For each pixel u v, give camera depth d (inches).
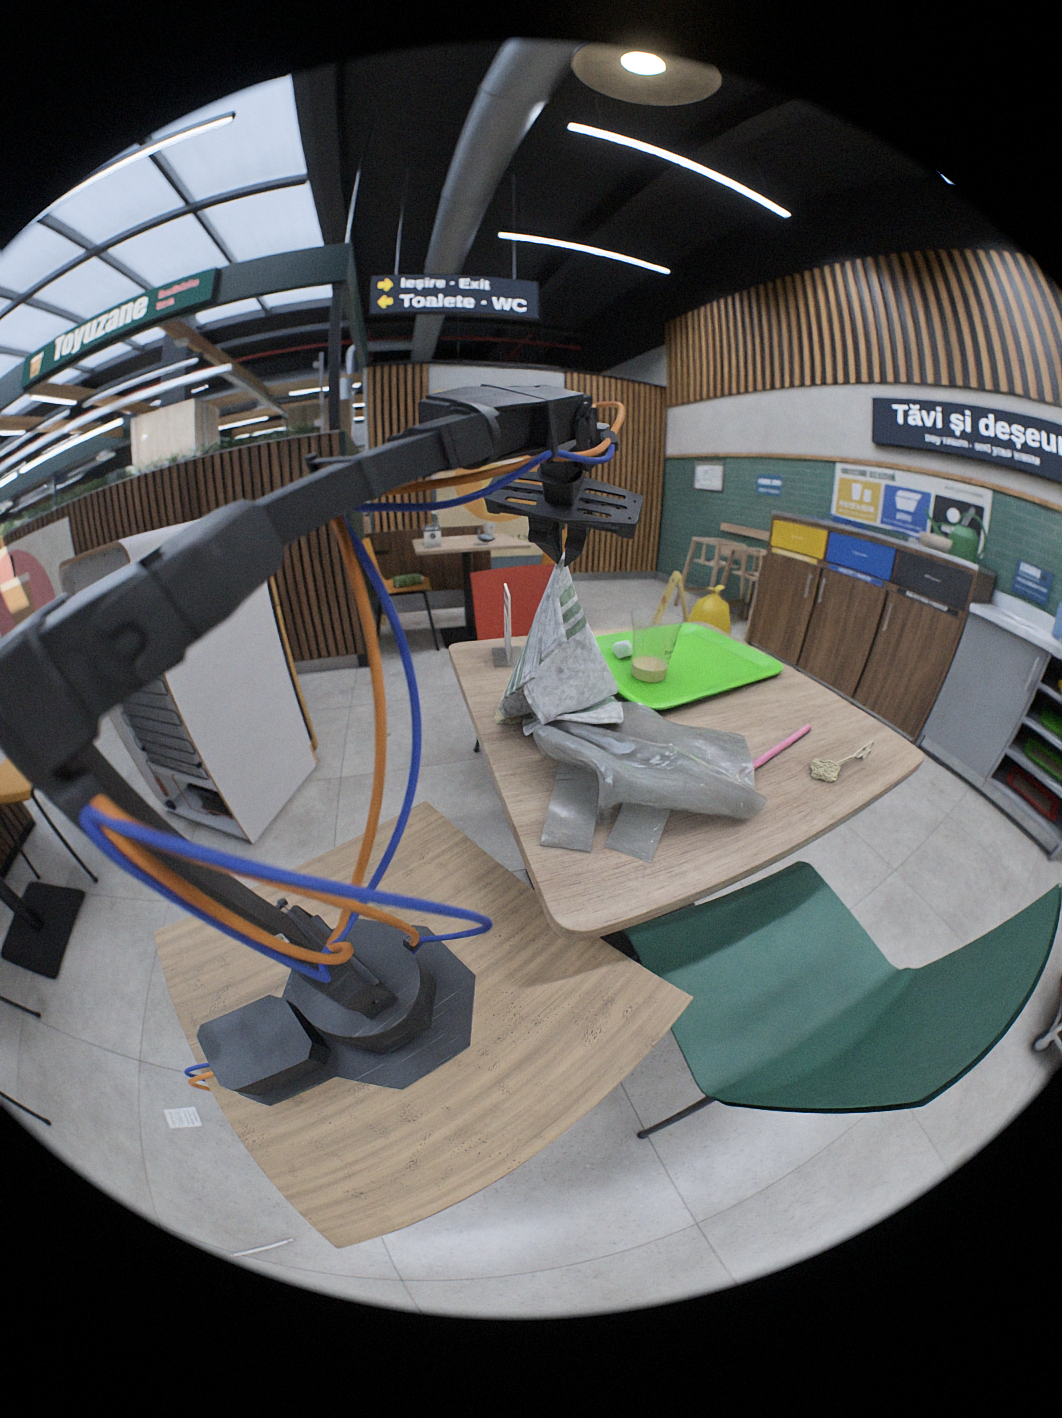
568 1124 7.37
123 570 4.14
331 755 64.34
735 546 122.05
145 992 21.47
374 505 8.00
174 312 38.72
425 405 8.14
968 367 29.29
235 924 4.51
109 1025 15.29
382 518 143.95
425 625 124.59
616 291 137.70
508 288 75.71
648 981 12.93
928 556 50.75
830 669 81.76
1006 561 41.79
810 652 87.43
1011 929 5.95
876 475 70.97
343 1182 4.09
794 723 22.49
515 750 20.99
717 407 119.94
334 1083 8.28
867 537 64.41
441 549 88.11
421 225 77.97
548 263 113.28
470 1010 11.83
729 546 121.43
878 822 44.35
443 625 124.27
